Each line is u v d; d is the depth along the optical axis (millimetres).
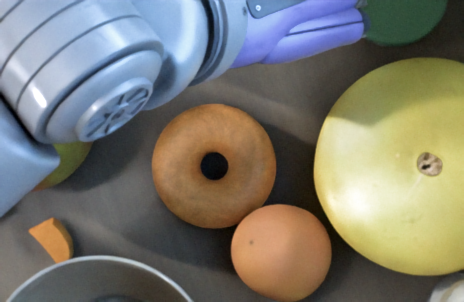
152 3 499
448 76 773
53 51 446
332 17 582
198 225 833
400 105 763
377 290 858
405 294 857
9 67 455
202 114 829
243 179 825
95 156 870
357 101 778
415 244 766
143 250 865
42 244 845
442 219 758
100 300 860
